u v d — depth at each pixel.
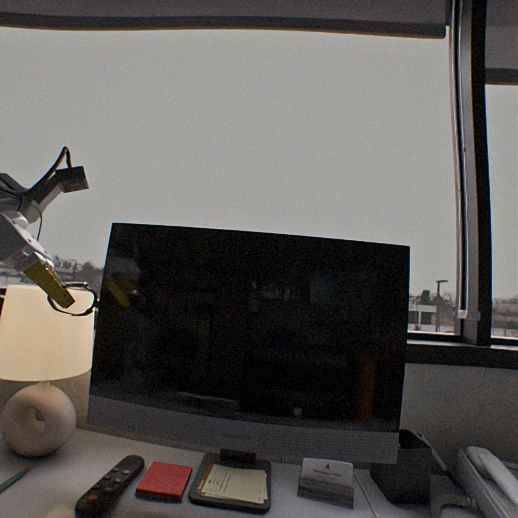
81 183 0.397
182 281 0.467
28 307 0.425
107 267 0.479
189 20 0.758
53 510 0.357
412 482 0.431
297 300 0.452
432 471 0.548
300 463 0.567
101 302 0.470
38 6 0.803
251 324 0.451
